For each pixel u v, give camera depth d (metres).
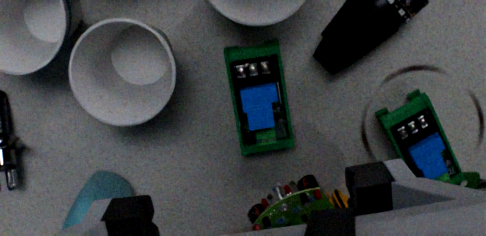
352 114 0.491
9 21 0.439
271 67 0.440
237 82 0.443
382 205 0.130
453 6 0.466
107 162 0.501
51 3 0.461
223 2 0.403
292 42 0.474
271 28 0.471
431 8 0.467
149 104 0.427
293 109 0.489
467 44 0.475
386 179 0.130
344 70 0.481
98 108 0.411
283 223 0.475
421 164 0.453
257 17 0.399
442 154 0.473
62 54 0.476
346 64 0.449
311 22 0.470
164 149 0.498
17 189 0.508
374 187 0.129
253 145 0.468
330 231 0.084
